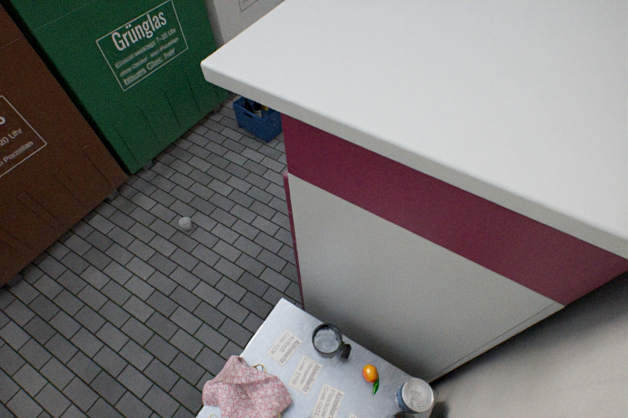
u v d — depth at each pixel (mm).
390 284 862
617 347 453
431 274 724
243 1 2747
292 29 602
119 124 2313
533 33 593
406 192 576
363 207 676
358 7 642
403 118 478
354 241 797
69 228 2344
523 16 623
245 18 2848
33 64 1762
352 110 488
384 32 596
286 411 1052
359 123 473
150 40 2233
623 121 474
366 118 479
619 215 390
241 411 994
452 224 573
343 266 934
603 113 483
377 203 641
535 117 479
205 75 566
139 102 2373
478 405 811
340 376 1105
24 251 2138
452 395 1051
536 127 468
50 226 2221
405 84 519
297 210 836
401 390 993
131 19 2072
